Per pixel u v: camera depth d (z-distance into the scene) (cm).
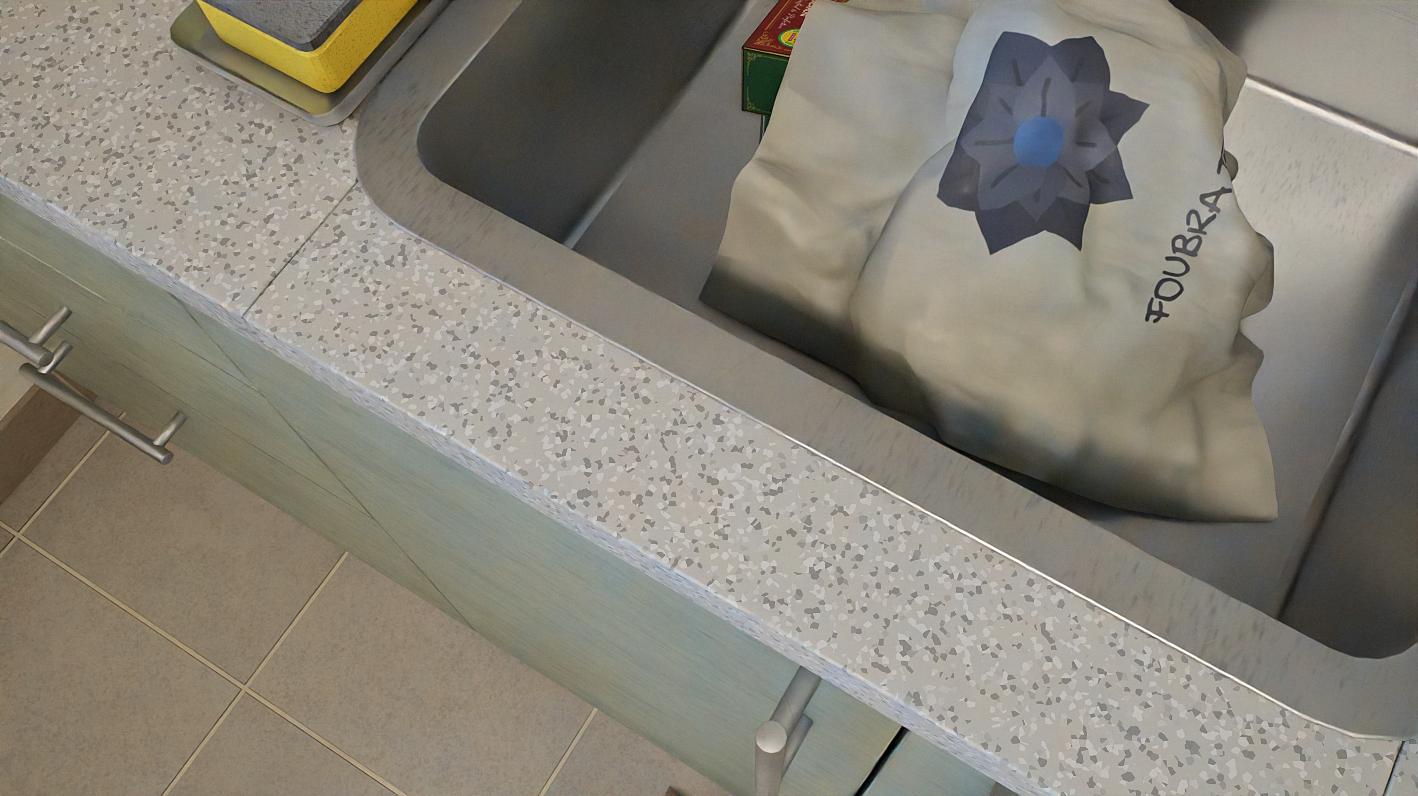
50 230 60.7
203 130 48.0
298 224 46.1
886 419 42.0
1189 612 38.9
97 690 129.1
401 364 43.5
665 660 67.8
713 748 90.8
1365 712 37.5
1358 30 62.3
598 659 84.1
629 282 44.5
